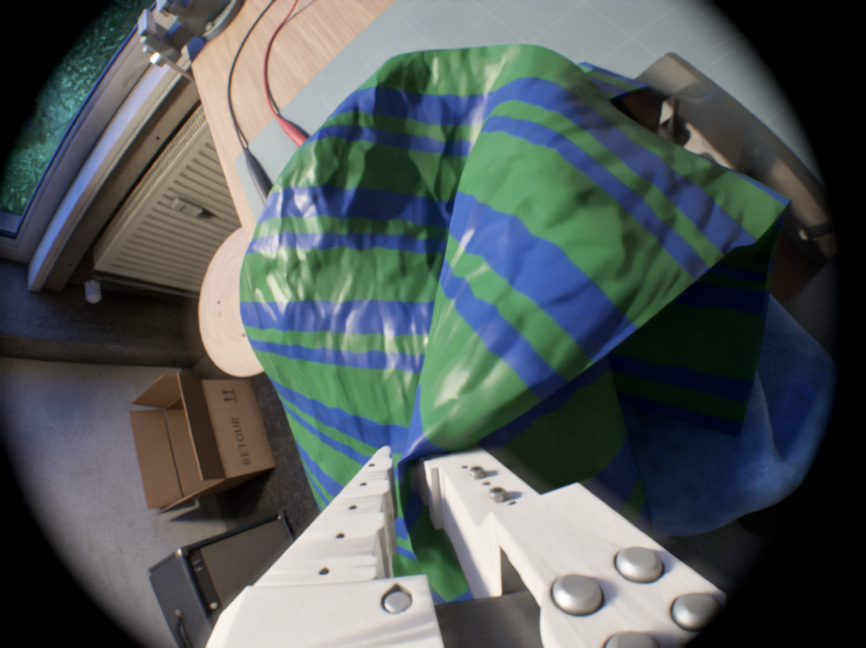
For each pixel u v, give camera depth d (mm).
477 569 70
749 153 179
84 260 1285
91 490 1119
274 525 1325
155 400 1384
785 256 166
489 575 63
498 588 58
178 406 1490
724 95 188
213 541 1101
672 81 203
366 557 64
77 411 1229
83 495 1087
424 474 105
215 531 1405
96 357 1359
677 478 142
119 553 1072
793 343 143
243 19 441
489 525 60
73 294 1316
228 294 779
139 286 1420
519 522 55
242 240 786
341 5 354
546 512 56
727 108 187
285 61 378
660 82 206
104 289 1450
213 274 814
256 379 1569
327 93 334
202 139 1027
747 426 126
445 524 95
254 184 346
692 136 195
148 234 1202
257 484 1482
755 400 129
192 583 961
